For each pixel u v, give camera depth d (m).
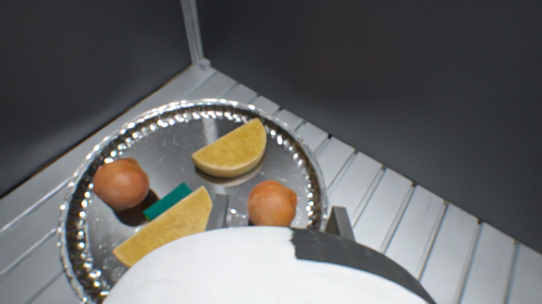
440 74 0.381
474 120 0.394
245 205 0.482
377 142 0.521
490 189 0.448
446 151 0.450
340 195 0.505
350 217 0.483
